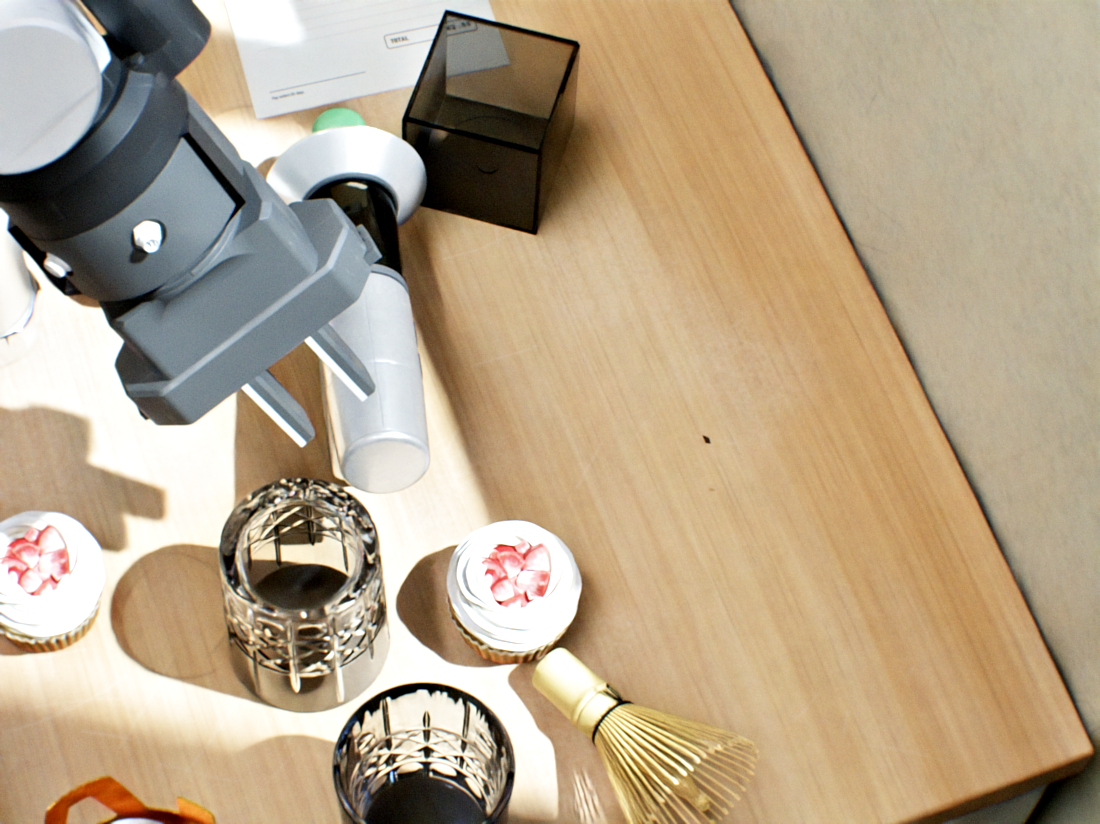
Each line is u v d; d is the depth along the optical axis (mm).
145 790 1210
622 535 1287
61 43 905
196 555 1273
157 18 967
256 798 1210
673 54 1437
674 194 1390
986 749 1235
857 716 1242
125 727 1226
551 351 1338
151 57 974
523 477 1301
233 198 1012
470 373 1330
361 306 1243
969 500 1303
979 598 1275
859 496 1302
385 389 1208
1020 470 1251
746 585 1275
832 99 1359
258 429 1309
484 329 1343
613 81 1426
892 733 1238
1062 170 1100
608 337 1343
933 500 1302
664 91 1424
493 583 1219
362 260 1069
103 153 961
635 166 1398
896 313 1361
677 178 1395
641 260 1368
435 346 1337
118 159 965
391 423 1195
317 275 1053
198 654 1246
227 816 1205
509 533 1232
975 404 1285
